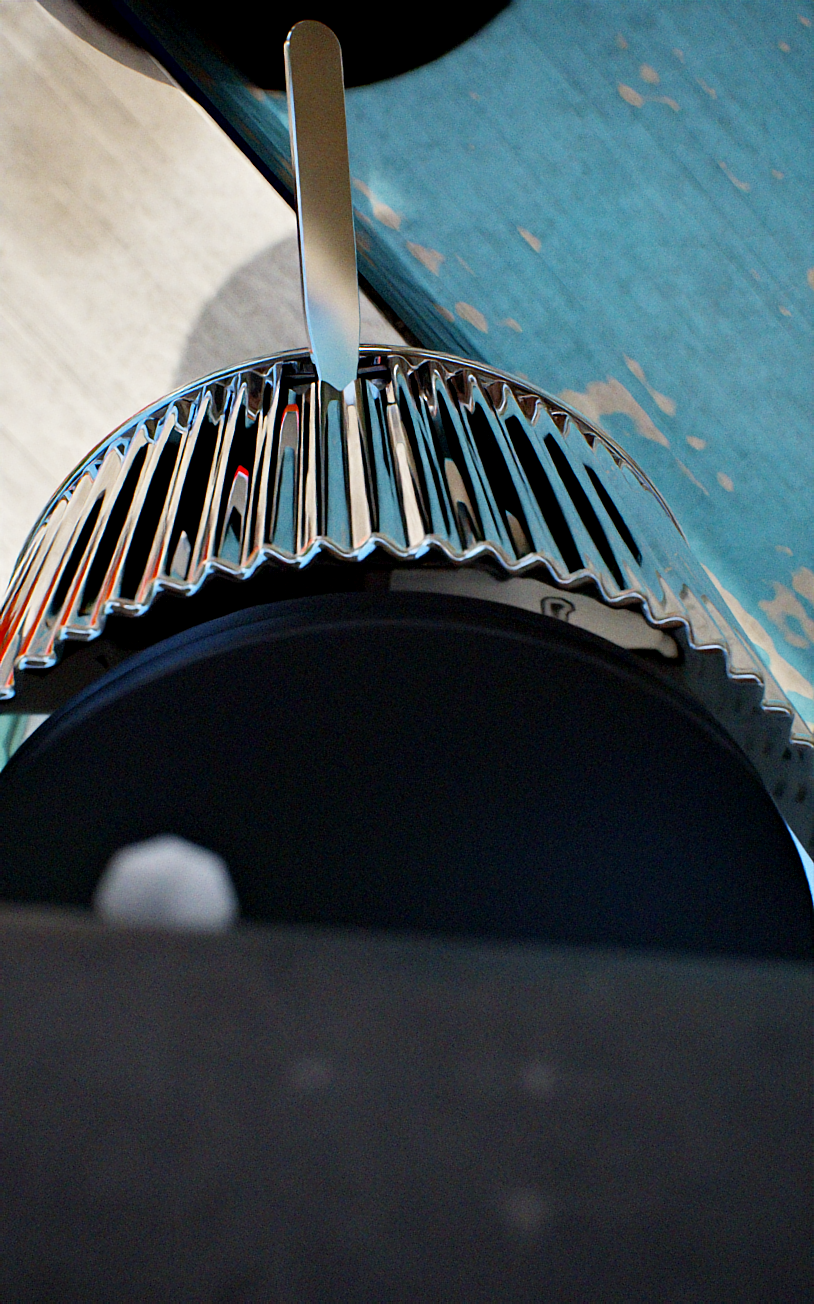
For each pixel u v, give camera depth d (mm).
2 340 226
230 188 232
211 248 232
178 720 89
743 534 252
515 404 125
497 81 239
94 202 228
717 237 248
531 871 97
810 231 252
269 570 88
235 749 91
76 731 89
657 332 247
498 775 93
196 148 231
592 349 245
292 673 88
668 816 96
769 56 249
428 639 88
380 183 236
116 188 228
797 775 98
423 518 91
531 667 89
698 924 100
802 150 251
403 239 238
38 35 225
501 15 239
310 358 130
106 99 227
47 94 226
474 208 240
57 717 92
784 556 254
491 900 98
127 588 90
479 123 239
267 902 97
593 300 244
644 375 247
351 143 235
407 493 97
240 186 232
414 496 96
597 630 92
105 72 227
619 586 92
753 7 248
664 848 97
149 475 111
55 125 226
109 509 109
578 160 243
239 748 91
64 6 226
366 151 236
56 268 227
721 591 252
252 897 96
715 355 249
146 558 96
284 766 92
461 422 114
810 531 254
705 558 251
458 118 238
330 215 125
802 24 249
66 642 89
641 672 93
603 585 90
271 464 102
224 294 233
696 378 249
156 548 96
